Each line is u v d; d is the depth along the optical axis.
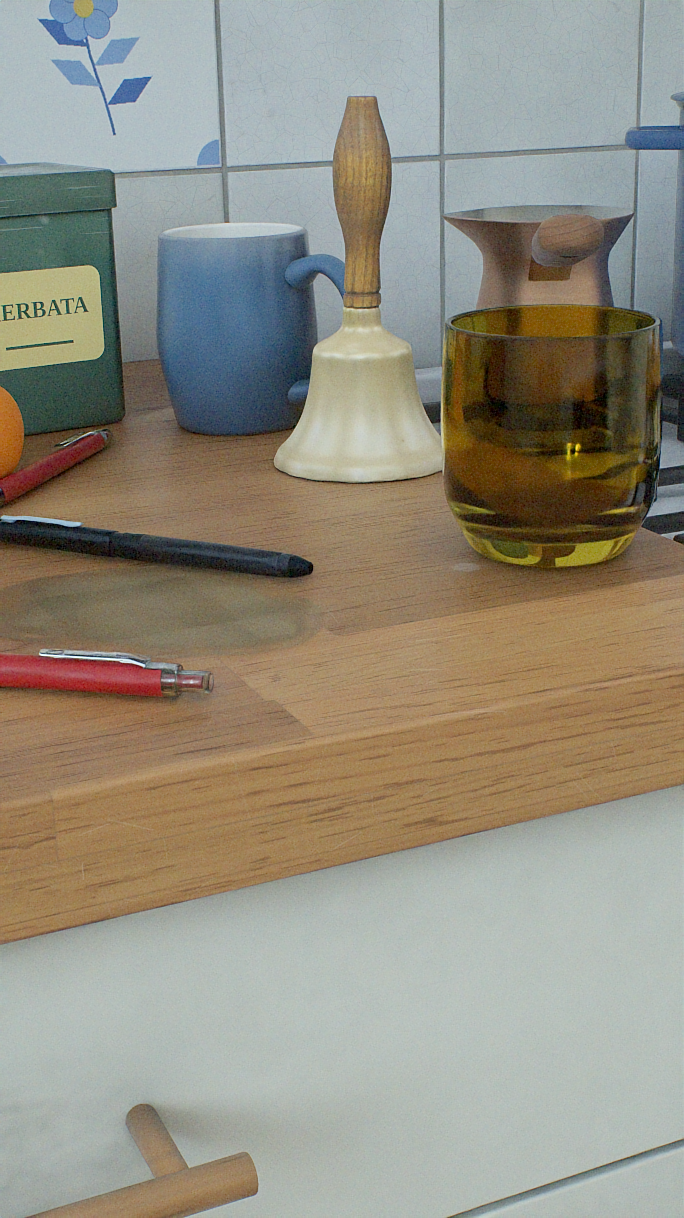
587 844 0.522
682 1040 0.565
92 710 0.473
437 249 1.078
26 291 0.795
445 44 1.040
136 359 1.015
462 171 1.069
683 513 0.778
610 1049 0.552
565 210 0.945
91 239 0.806
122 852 0.433
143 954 0.466
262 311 0.781
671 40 1.105
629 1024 0.552
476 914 0.511
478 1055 0.528
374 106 0.697
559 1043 0.541
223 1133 0.495
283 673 0.498
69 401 0.822
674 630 0.525
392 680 0.490
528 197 1.094
